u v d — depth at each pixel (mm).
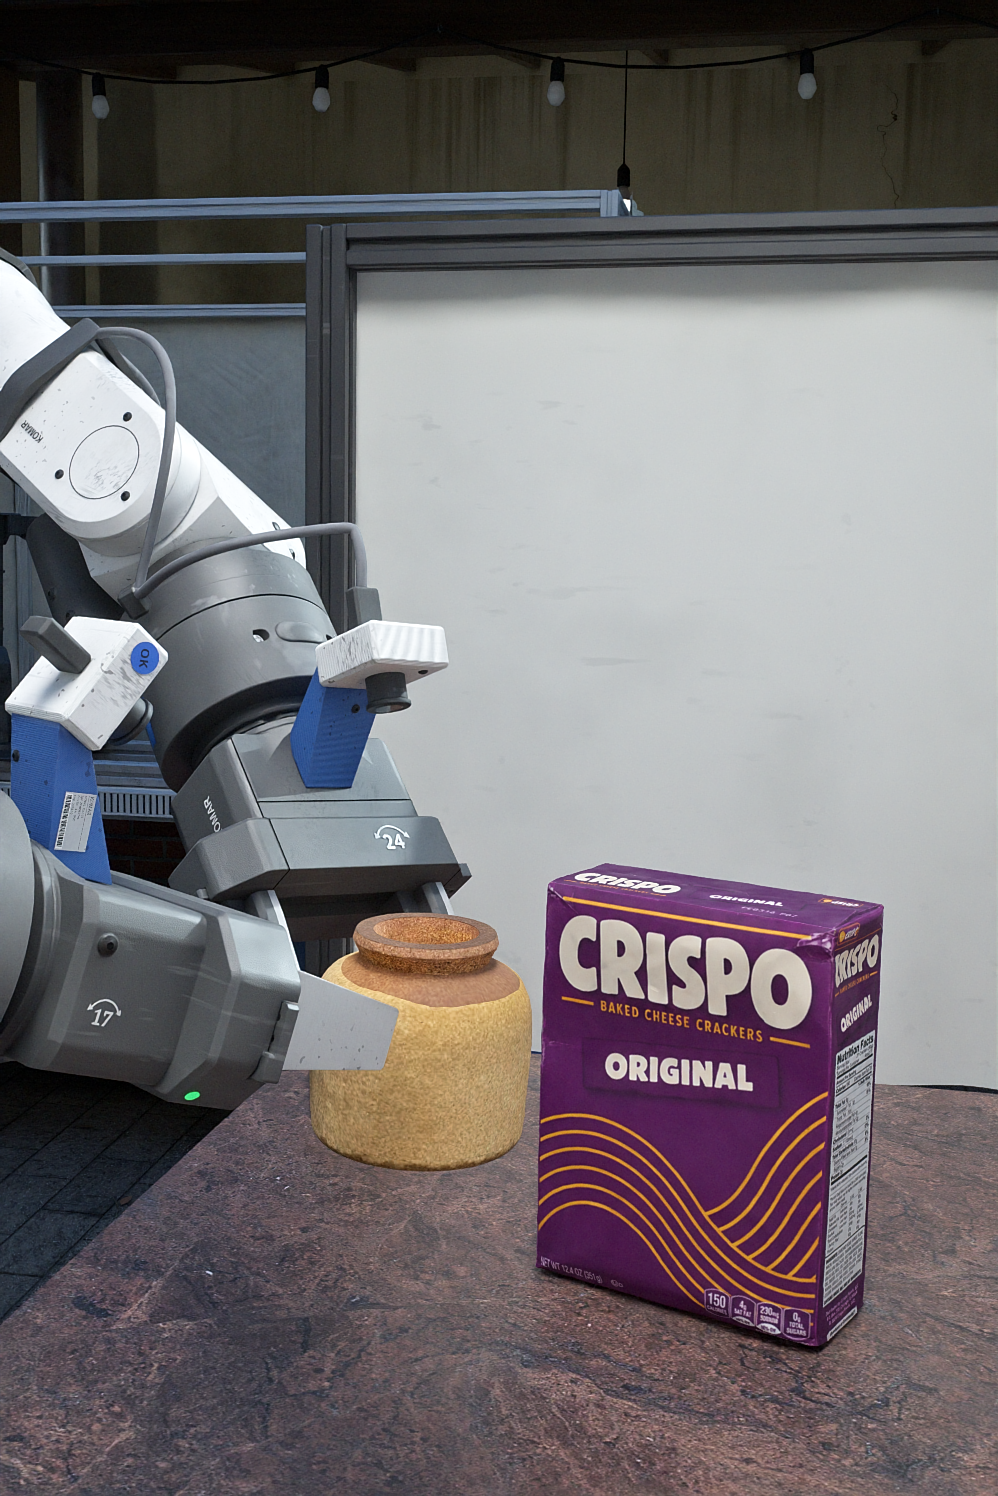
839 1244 789
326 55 4098
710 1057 795
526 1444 699
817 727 1157
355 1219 924
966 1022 1161
